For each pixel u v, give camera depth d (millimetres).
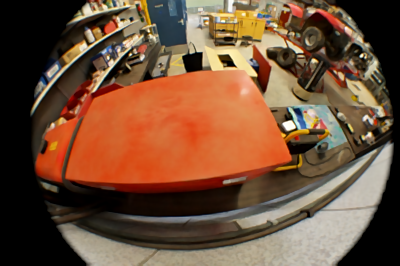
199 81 266
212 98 235
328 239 84
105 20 721
